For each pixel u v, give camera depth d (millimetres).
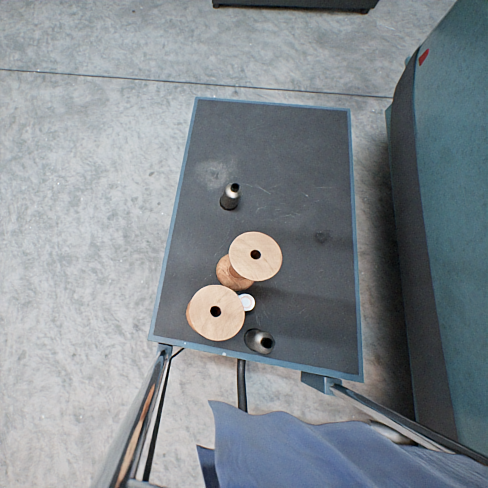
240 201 597
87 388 766
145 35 1256
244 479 141
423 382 449
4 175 1040
